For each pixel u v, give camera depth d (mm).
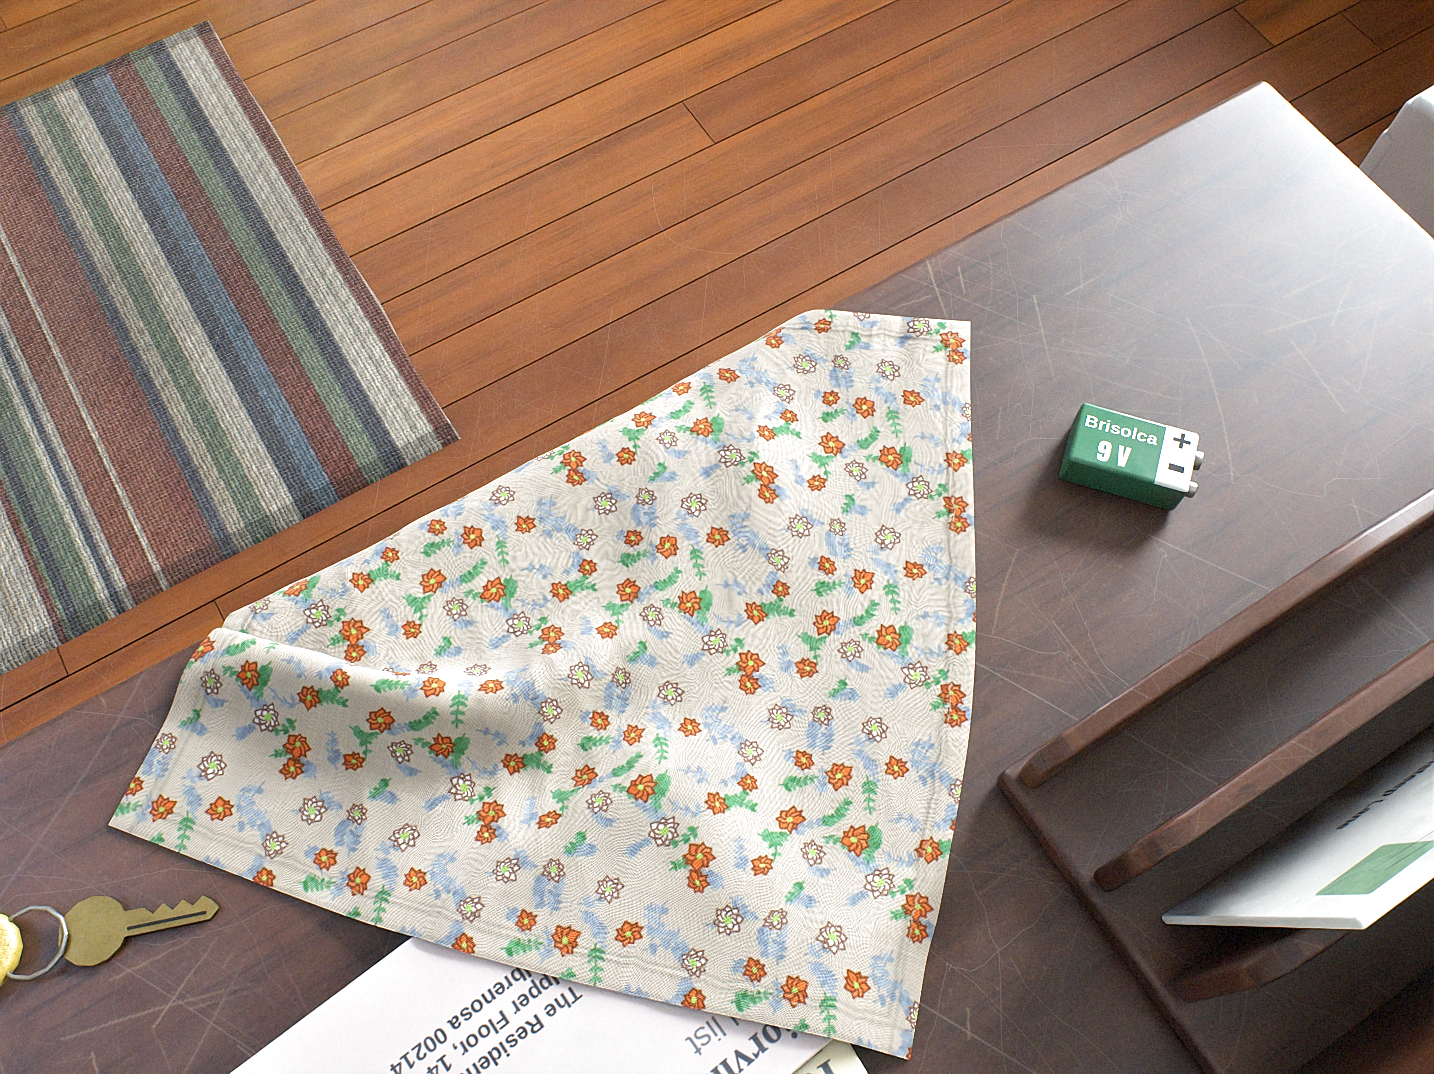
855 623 446
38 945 401
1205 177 533
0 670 1274
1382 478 472
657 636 440
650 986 386
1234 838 404
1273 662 429
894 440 478
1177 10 1667
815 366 492
